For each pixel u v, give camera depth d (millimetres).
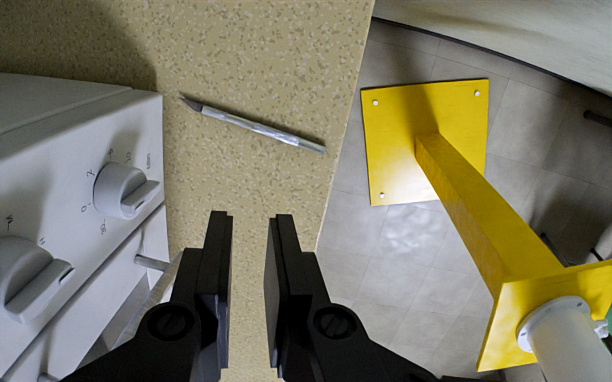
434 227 1346
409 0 514
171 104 273
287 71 252
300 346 62
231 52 248
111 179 188
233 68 254
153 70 260
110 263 220
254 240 334
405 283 1506
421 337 1687
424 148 1026
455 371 1831
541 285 370
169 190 316
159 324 55
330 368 52
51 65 262
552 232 1300
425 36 1004
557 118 1068
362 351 57
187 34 243
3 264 105
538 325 383
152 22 240
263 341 414
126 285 249
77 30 245
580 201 1214
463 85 1053
